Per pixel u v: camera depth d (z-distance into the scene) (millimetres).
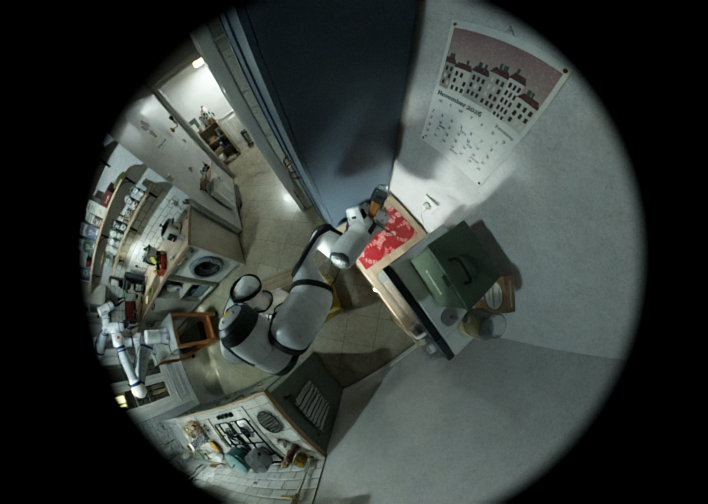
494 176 309
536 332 357
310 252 395
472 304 296
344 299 1545
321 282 338
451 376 657
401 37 132
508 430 162
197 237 966
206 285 1348
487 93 158
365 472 259
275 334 232
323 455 403
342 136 394
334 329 1458
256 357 210
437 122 340
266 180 2082
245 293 429
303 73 166
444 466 173
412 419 509
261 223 1838
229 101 416
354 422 682
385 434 480
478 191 394
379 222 503
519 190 260
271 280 817
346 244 410
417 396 672
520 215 295
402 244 791
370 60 188
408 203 825
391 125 443
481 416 297
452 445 248
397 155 627
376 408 749
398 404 689
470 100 206
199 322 1184
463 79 171
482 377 487
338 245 412
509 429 163
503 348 537
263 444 386
